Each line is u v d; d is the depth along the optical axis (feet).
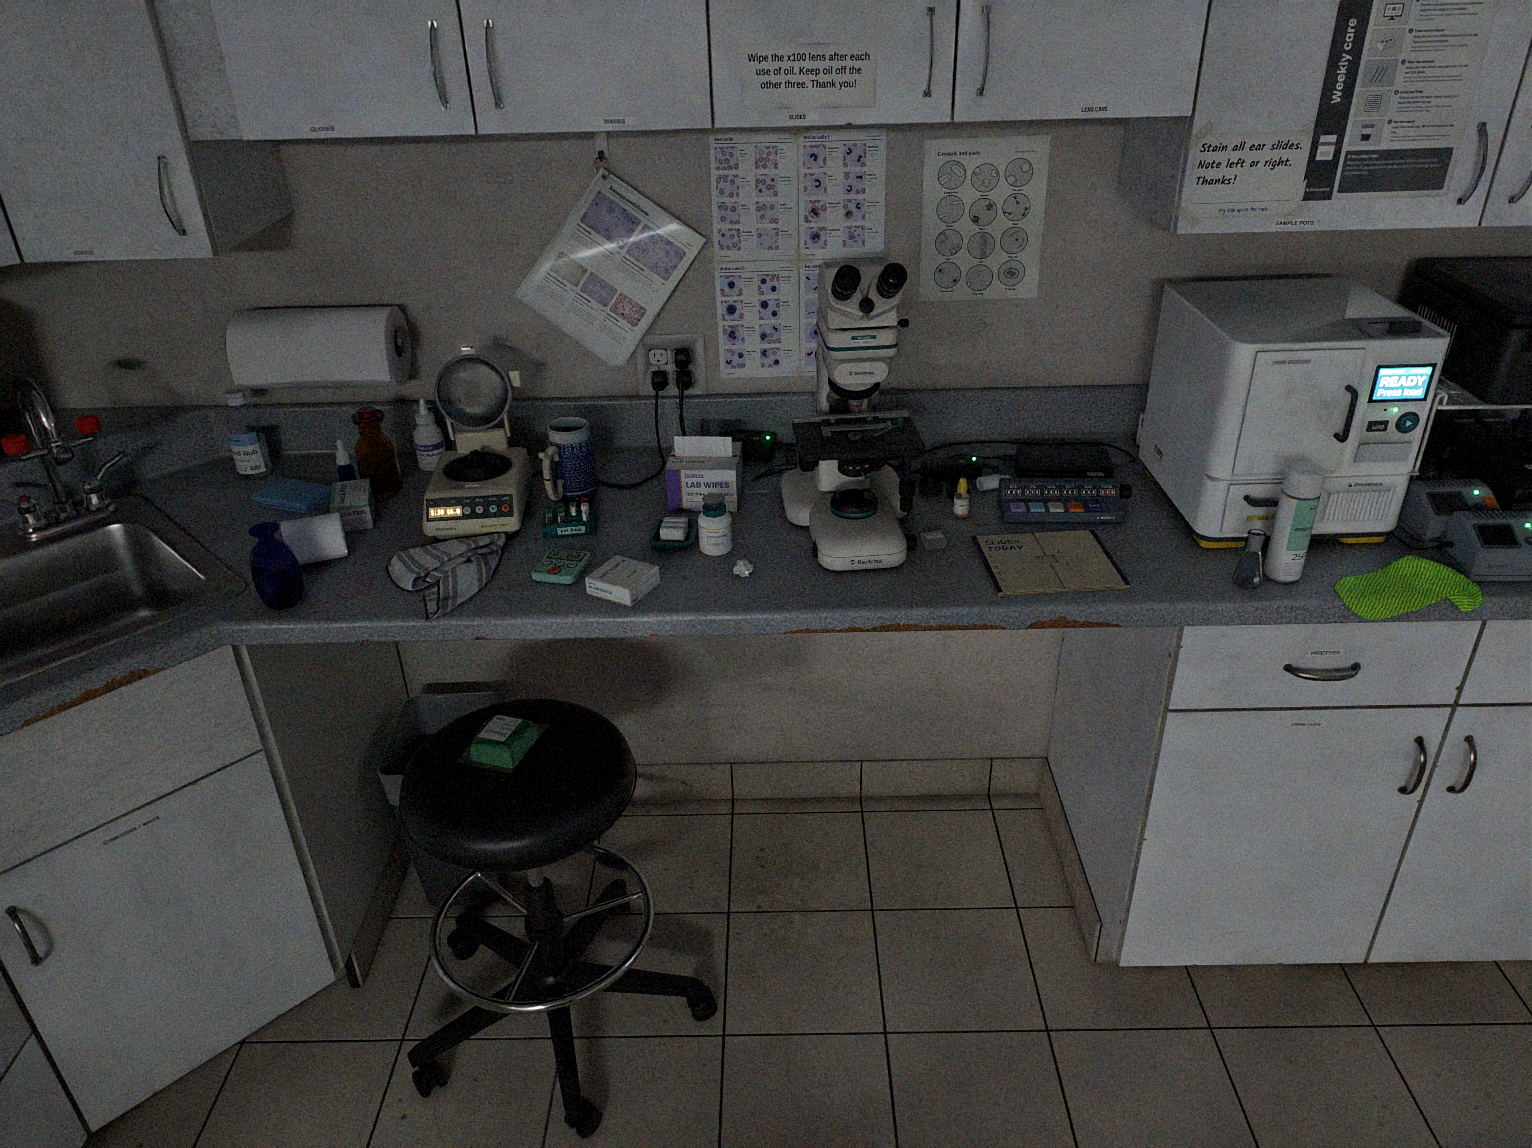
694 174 6.420
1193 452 5.834
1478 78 5.171
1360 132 5.291
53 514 6.362
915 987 7.154
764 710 8.322
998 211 6.514
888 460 6.926
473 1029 6.610
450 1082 6.648
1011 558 5.791
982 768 8.559
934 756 8.536
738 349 6.932
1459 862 6.360
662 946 7.492
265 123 5.286
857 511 5.851
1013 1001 7.044
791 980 7.225
